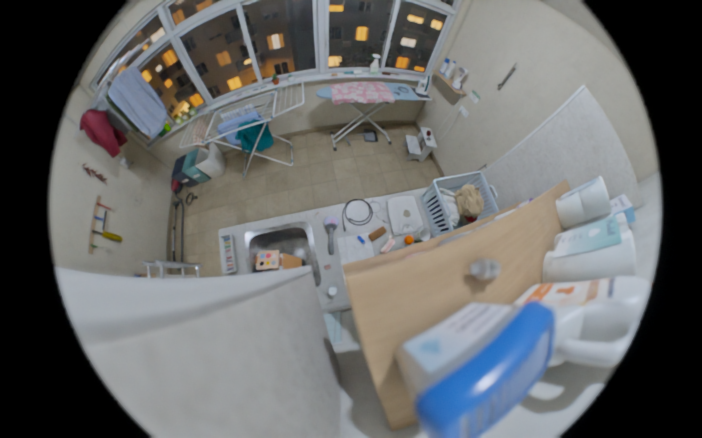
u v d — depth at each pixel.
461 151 1.752
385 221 1.044
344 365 0.307
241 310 0.080
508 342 0.054
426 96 1.632
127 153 0.640
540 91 0.505
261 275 0.132
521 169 0.655
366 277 0.164
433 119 2.090
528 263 0.184
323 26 0.907
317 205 1.972
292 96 1.631
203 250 1.593
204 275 1.484
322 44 1.108
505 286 0.168
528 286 0.169
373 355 0.133
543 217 0.226
